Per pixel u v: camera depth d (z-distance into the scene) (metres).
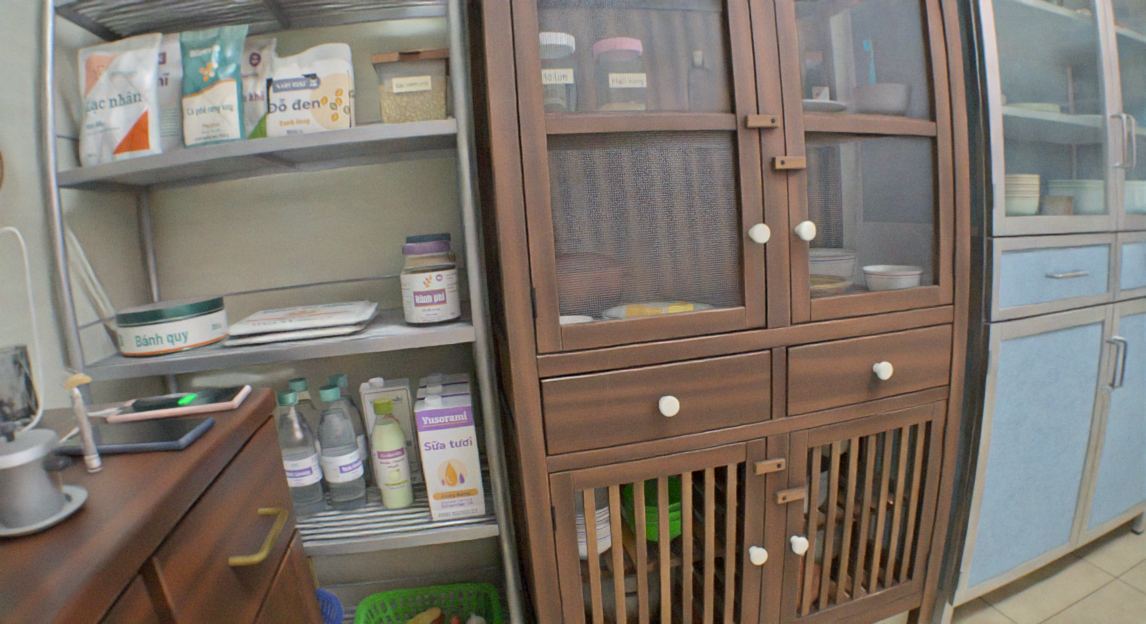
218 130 0.818
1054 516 1.179
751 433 0.925
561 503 0.876
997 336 1.024
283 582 0.619
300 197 1.141
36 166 0.719
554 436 0.854
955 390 1.008
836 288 0.933
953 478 1.046
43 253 0.740
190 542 0.418
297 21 1.034
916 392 0.990
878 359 0.956
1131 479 1.253
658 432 0.888
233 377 1.166
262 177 1.117
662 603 0.951
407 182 1.183
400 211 1.190
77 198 0.840
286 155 0.955
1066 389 1.112
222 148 0.771
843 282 0.975
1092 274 1.080
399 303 1.220
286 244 1.149
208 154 0.768
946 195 0.940
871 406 0.970
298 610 0.663
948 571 1.146
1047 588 1.256
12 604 0.234
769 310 0.896
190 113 0.805
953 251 0.965
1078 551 1.369
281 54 1.082
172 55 0.843
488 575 1.362
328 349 0.852
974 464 1.075
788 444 0.944
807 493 1.023
